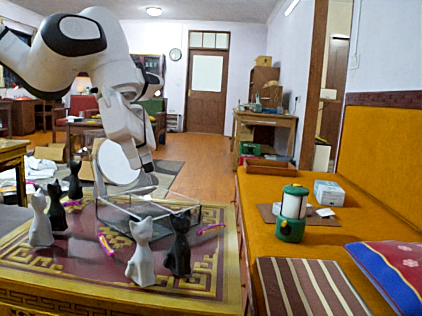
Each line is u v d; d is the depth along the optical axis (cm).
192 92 771.1
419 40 134.1
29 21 657.3
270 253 95.6
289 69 443.6
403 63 147.9
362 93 178.4
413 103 125.2
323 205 143.2
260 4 547.8
